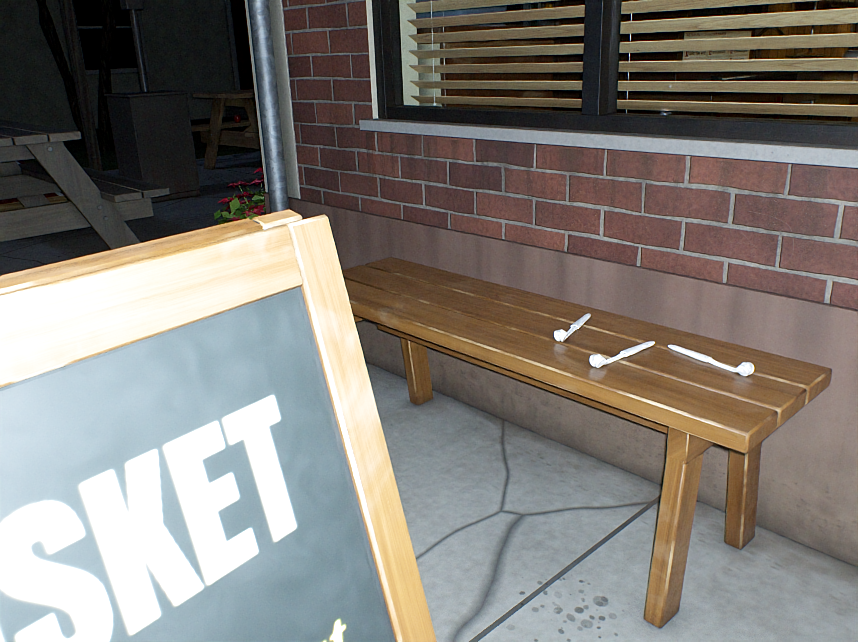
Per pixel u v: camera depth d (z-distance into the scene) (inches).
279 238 22.70
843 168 55.22
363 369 25.02
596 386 55.35
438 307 72.88
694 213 64.71
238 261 21.56
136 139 223.36
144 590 19.15
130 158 229.99
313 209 105.83
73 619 17.81
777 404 51.09
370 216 96.73
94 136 283.46
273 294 22.47
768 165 59.11
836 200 56.13
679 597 56.84
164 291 19.79
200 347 20.73
